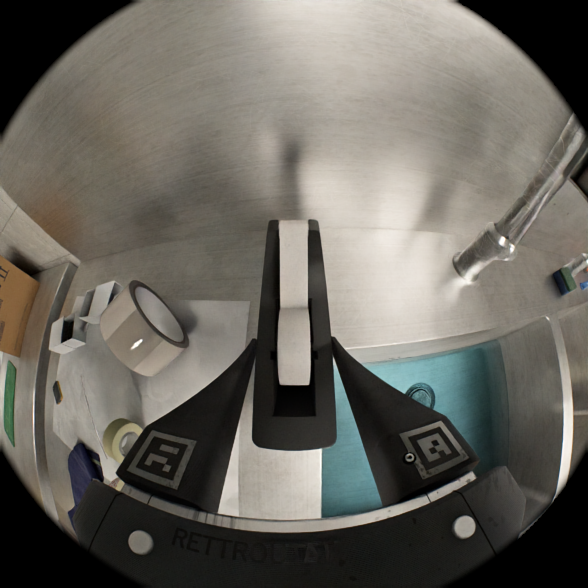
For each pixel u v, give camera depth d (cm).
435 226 25.9
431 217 24.3
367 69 8.9
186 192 20.9
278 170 19.4
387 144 15.6
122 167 15.2
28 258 25.7
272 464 15.2
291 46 7.6
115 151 13.0
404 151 15.9
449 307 21.3
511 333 27.6
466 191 18.7
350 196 22.6
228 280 24.8
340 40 6.8
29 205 12.3
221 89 10.6
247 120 13.8
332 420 10.1
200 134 14.4
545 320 18.6
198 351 20.7
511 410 23.1
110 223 22.8
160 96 9.6
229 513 12.0
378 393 7.0
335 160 18.1
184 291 24.5
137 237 27.0
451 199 20.6
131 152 13.9
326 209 24.8
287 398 12.9
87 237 24.2
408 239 26.4
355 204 23.8
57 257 29.3
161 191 19.9
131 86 7.5
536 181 8.1
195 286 24.7
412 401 6.1
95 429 15.0
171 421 5.2
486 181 16.2
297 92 11.5
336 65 9.0
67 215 18.2
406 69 8.0
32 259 26.8
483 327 19.5
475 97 7.7
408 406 5.9
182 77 8.6
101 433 15.0
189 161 17.0
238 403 7.9
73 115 6.7
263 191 22.0
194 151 16.0
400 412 5.7
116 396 17.8
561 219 14.7
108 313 13.0
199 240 28.4
